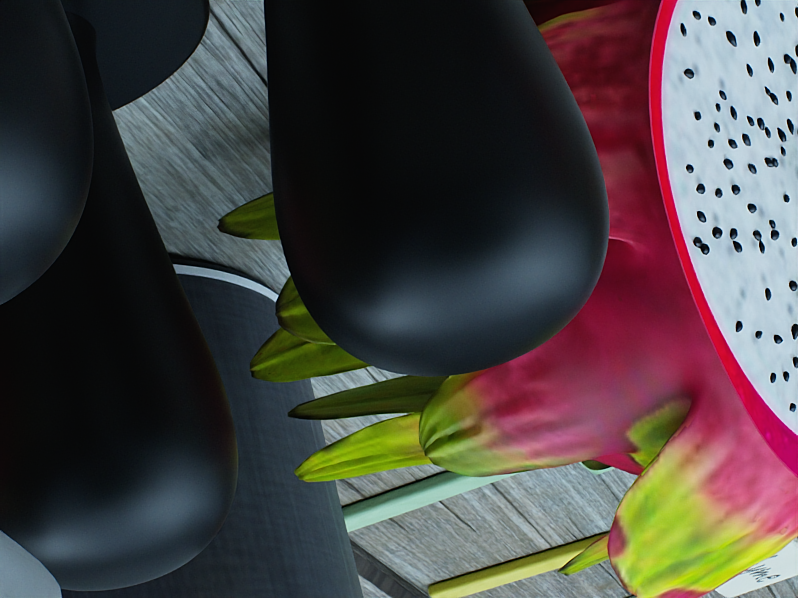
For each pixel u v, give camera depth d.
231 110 0.399
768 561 0.778
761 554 0.361
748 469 0.344
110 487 0.301
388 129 0.257
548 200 0.257
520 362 0.355
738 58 0.360
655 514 0.348
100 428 0.301
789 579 0.831
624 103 0.339
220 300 0.449
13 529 0.305
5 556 0.132
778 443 0.345
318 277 0.262
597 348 0.348
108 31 0.344
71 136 0.217
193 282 0.446
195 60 0.380
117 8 0.338
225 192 0.428
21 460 0.302
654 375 0.345
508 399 0.358
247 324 0.452
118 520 0.302
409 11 0.264
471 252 0.254
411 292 0.256
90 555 0.305
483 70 0.260
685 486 0.345
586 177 0.263
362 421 0.561
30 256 0.219
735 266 0.345
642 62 0.340
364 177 0.256
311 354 0.416
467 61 0.260
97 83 0.335
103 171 0.324
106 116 0.332
